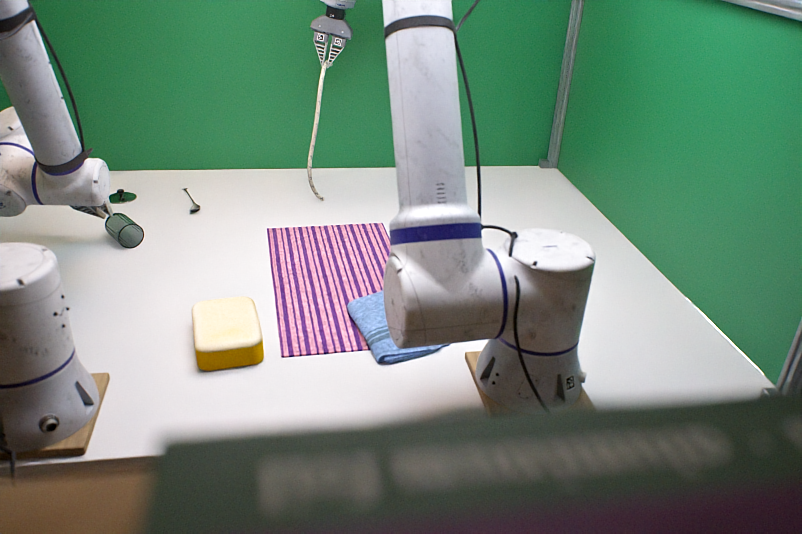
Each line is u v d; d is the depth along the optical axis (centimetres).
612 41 199.2
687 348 147.7
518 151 240.1
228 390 128.1
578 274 114.0
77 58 203.0
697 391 134.8
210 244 179.0
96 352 136.3
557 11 219.4
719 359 144.7
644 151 183.8
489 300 112.5
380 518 18.6
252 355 133.7
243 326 137.1
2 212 143.3
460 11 214.5
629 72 190.2
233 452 20.5
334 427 21.6
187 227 187.0
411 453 20.8
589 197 217.5
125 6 198.5
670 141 171.4
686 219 165.7
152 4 199.4
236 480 19.5
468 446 21.2
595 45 209.8
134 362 134.1
